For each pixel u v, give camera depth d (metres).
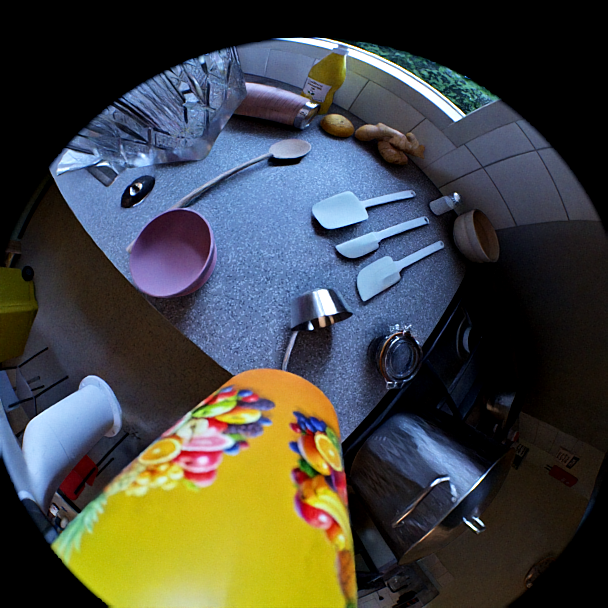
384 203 0.286
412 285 0.331
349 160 0.252
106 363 0.925
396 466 0.265
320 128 0.219
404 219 0.302
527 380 0.499
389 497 0.239
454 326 0.419
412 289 0.333
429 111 0.111
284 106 0.142
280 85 0.145
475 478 0.160
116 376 0.964
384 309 0.326
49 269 0.526
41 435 0.062
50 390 0.719
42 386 0.646
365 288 0.302
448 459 0.212
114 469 1.037
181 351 1.071
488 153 0.116
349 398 0.343
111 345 0.919
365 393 0.349
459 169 0.208
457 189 0.261
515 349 0.484
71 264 0.648
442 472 0.201
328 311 0.224
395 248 0.309
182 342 1.062
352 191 0.270
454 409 0.423
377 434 0.344
